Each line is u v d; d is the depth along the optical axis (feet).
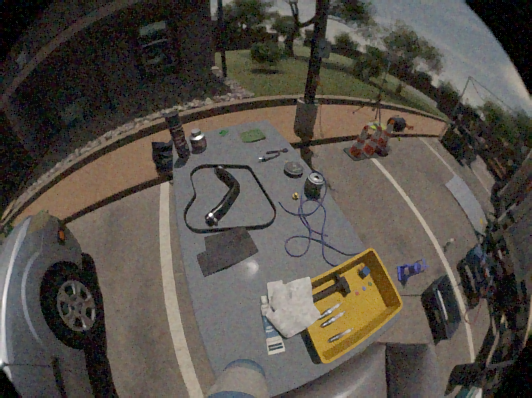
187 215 1.964
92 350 2.384
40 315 1.076
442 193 5.682
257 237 1.818
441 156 7.936
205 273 1.585
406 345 1.419
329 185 5.544
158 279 3.793
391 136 7.971
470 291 2.906
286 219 1.941
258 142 2.767
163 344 2.926
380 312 1.312
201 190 2.176
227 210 2.004
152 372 2.479
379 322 1.130
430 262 3.861
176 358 2.778
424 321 2.882
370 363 1.677
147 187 5.471
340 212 1.999
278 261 1.674
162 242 4.362
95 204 4.839
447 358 1.897
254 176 2.273
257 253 1.721
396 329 2.953
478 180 7.244
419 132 8.888
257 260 1.680
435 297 2.764
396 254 4.122
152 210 4.950
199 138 2.453
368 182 5.710
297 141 6.436
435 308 2.728
